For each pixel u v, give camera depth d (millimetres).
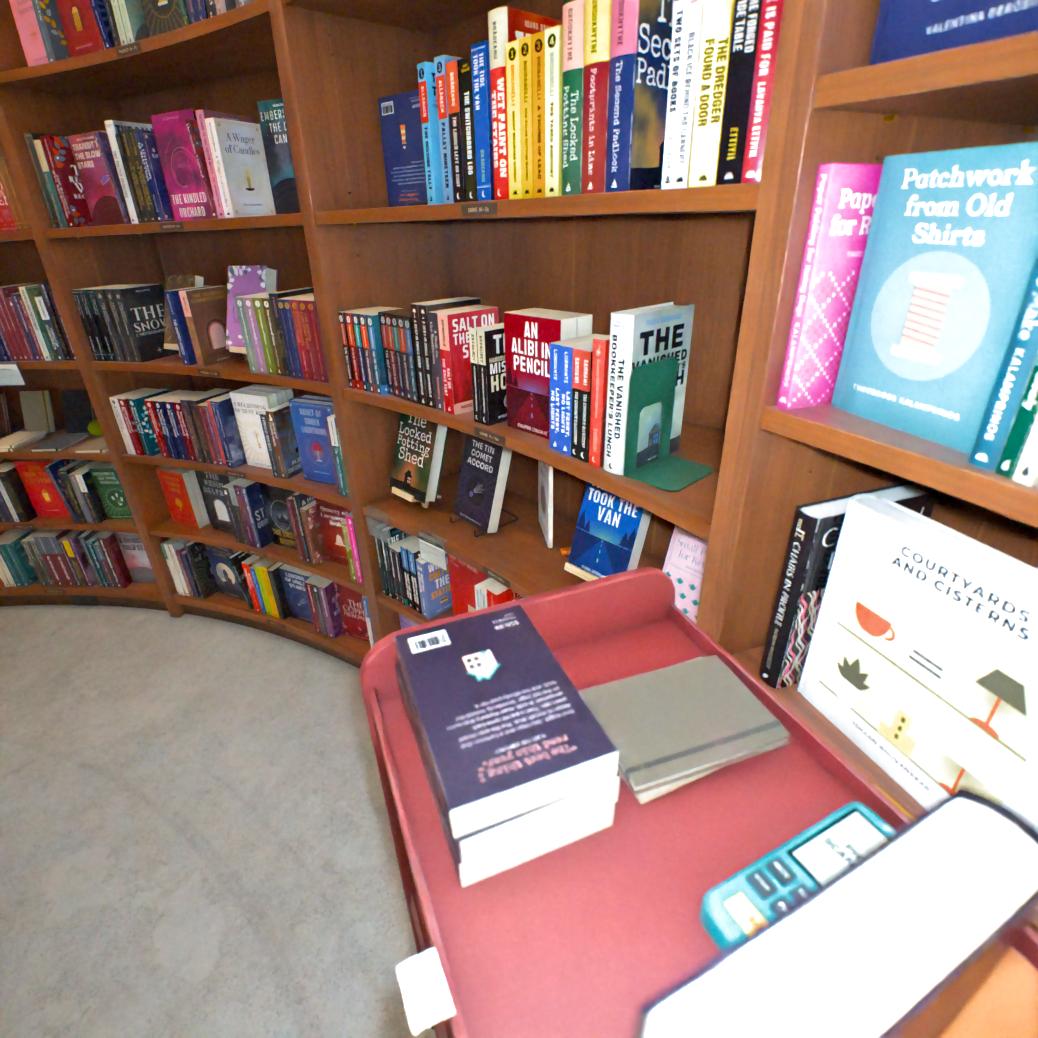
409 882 737
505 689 479
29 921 1244
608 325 1164
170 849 1398
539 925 397
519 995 360
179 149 1401
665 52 686
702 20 571
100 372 1825
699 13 570
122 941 1209
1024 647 460
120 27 1288
